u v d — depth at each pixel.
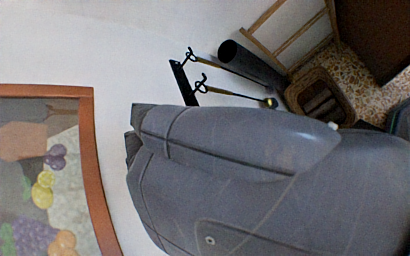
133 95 0.300
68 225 0.122
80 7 0.287
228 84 0.617
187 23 0.495
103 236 0.137
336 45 0.789
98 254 0.125
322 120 0.911
